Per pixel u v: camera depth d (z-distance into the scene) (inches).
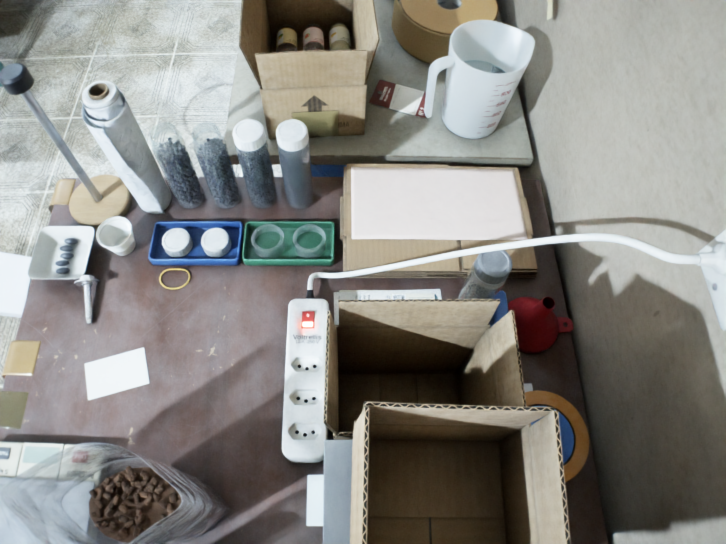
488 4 35.34
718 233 16.71
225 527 22.52
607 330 24.39
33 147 68.76
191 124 71.19
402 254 27.96
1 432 23.91
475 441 15.28
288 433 23.17
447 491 14.61
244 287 27.91
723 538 15.90
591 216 26.08
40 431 24.04
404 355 23.20
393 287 28.19
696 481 17.51
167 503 19.33
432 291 28.13
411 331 20.41
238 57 35.95
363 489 10.20
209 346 26.34
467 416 11.78
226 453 23.99
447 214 29.20
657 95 20.07
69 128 70.42
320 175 43.35
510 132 33.54
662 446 19.69
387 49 36.75
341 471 15.01
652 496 20.19
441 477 14.78
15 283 56.79
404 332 20.50
